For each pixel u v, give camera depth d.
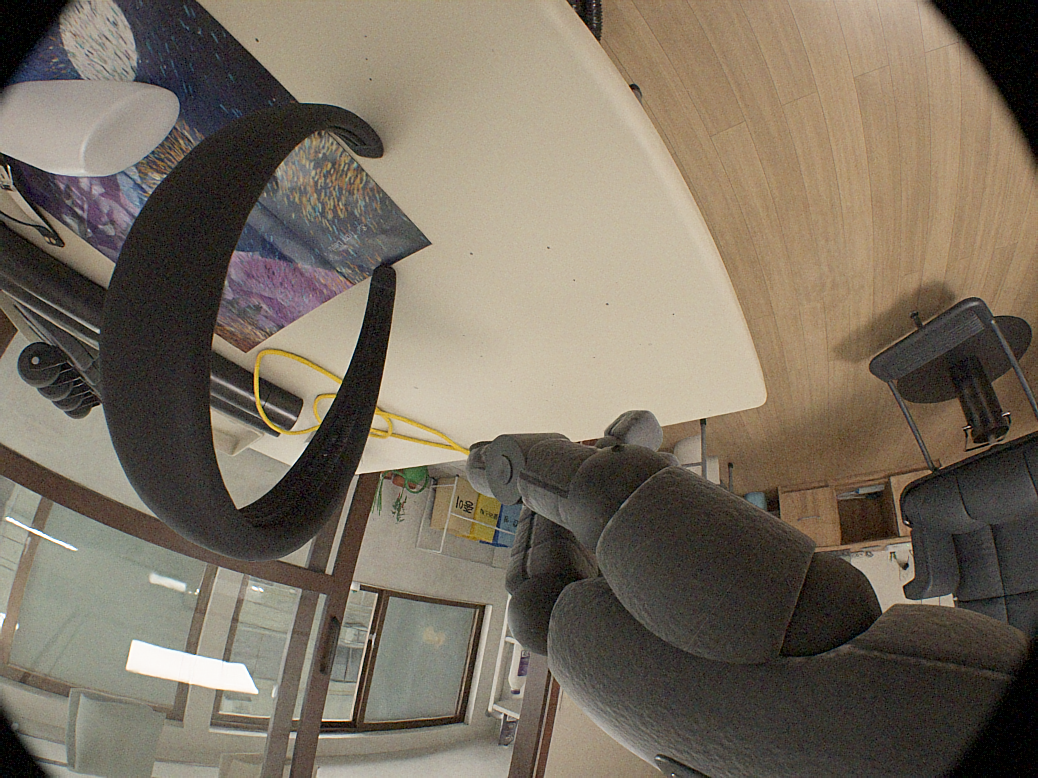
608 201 0.128
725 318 0.167
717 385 0.218
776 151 0.520
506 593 3.373
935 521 0.671
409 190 0.137
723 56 0.409
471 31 0.081
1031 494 0.407
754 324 0.938
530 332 0.208
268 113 0.061
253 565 0.681
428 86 0.098
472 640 3.063
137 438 0.051
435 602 2.887
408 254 0.169
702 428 1.437
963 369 0.733
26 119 0.054
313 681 0.691
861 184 0.499
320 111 0.070
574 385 0.250
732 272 0.807
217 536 0.067
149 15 0.062
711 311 0.166
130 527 0.512
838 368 0.992
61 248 0.178
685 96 0.491
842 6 0.261
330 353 0.267
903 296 0.673
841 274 0.700
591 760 1.294
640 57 0.452
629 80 0.493
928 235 0.510
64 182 0.123
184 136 0.111
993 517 0.515
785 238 0.677
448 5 0.074
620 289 0.167
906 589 0.709
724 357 0.193
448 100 0.102
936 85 0.275
